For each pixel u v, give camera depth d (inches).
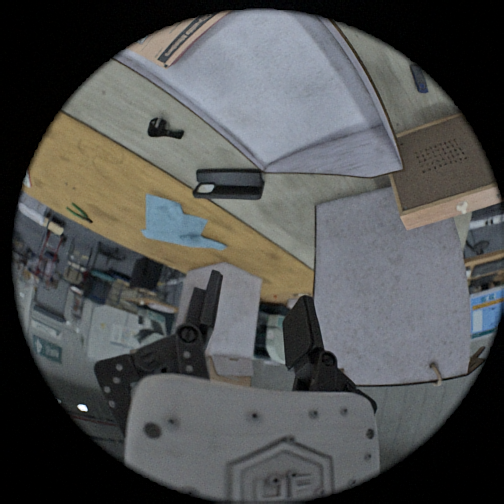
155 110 12.80
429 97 8.07
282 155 16.59
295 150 15.90
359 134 12.83
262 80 10.52
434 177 9.47
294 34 7.05
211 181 19.01
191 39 6.78
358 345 14.58
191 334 3.66
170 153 17.31
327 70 9.08
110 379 2.56
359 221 18.37
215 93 11.62
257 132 14.70
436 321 11.34
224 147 16.56
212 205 24.52
